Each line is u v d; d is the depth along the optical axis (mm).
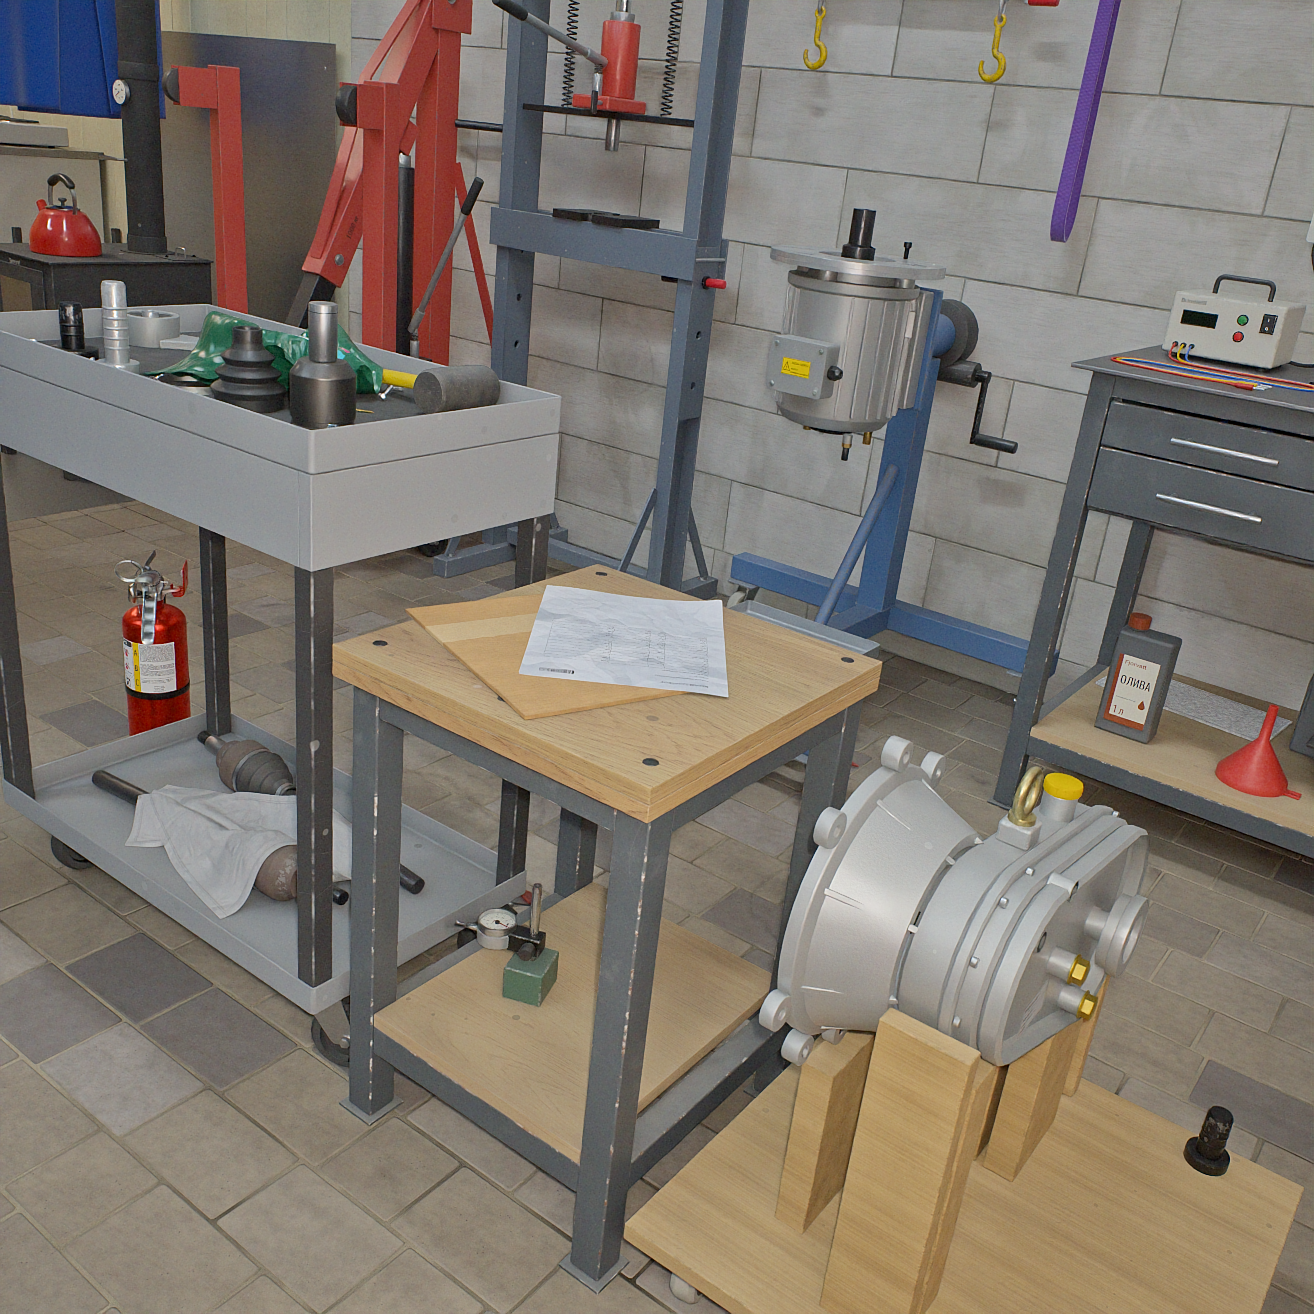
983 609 3016
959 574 3030
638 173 3285
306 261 3219
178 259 3873
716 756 1171
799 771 2525
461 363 3836
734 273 3191
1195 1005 1933
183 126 4285
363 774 1366
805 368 2350
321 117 3880
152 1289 1291
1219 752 2380
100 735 2363
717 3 2682
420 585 3291
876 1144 1107
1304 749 2401
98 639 2764
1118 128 2570
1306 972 2047
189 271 3909
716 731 1211
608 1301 1334
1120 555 2787
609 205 3365
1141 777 2294
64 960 1755
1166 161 2533
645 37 3170
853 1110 1287
